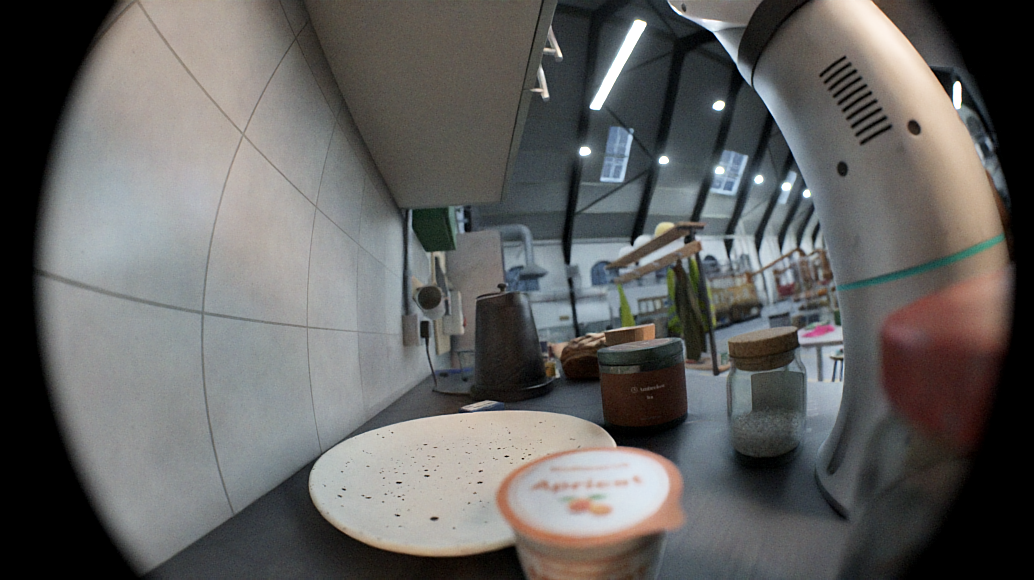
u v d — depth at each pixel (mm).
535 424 300
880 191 54
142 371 50
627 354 270
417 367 792
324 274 305
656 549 56
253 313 166
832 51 53
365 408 373
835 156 76
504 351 518
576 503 72
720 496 114
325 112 278
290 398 197
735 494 109
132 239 51
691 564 70
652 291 9115
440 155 530
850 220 76
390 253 624
